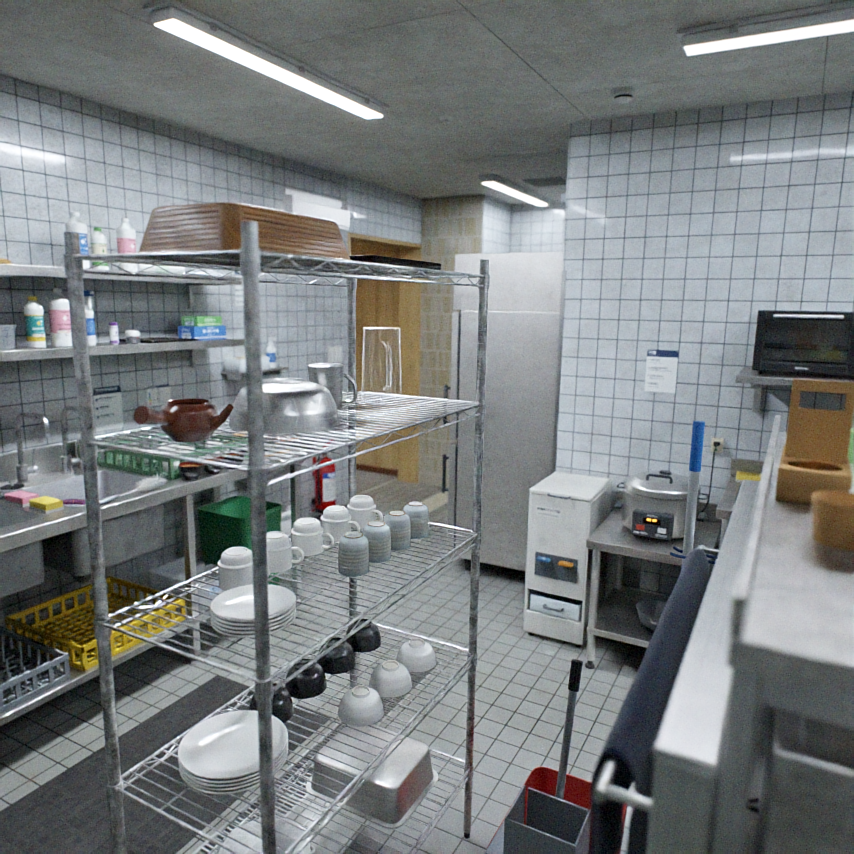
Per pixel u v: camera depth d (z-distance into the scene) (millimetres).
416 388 6007
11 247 2801
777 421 1546
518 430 3768
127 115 3207
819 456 1103
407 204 5508
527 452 3763
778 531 904
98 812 2154
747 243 2995
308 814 2166
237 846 1577
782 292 2960
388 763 1892
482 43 2295
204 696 2792
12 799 2211
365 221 5012
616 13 2044
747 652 606
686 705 729
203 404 1266
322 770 1898
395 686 1744
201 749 1464
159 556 3643
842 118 2761
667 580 3398
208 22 2118
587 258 3342
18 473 2831
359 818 2153
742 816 653
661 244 3167
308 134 3582
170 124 3433
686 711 718
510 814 1667
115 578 3187
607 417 3416
